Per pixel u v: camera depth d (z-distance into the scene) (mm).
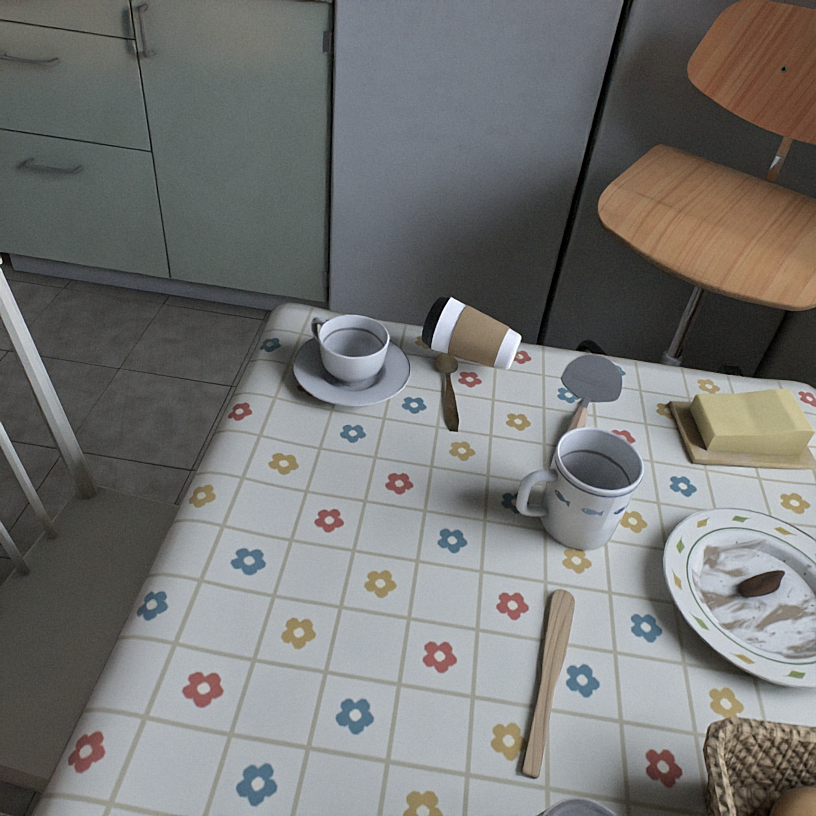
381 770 538
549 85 1596
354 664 597
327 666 593
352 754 545
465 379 878
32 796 1170
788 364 1874
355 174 1784
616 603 666
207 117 1756
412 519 714
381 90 1646
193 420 1818
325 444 775
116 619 918
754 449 818
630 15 1493
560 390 882
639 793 545
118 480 1656
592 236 1816
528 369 905
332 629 618
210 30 1625
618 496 650
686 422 851
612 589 677
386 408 826
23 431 1733
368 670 595
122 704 548
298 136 1760
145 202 1926
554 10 1500
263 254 1987
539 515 704
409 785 533
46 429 1746
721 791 490
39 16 1650
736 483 796
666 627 653
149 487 1650
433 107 1657
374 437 791
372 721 564
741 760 537
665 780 554
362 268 1955
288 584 646
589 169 1712
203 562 647
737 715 599
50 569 960
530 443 809
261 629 611
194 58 1669
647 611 664
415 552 685
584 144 1672
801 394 916
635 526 736
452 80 1614
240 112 1738
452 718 573
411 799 526
